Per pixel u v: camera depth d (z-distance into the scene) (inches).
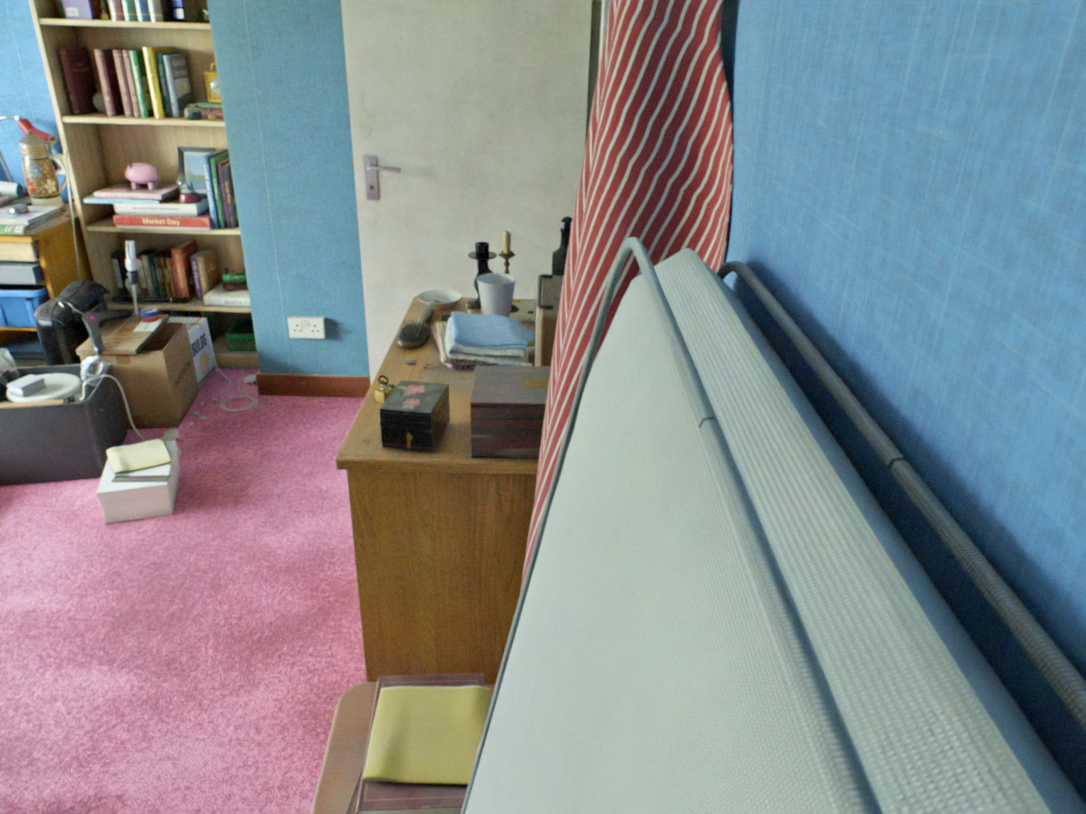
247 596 90.54
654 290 17.08
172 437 120.96
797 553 9.92
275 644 83.66
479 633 57.32
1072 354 8.59
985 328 10.27
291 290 130.09
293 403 135.23
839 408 15.17
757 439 12.42
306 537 100.86
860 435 14.15
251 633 85.18
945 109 11.45
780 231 19.25
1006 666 9.65
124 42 132.78
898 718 7.47
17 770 69.39
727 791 8.50
